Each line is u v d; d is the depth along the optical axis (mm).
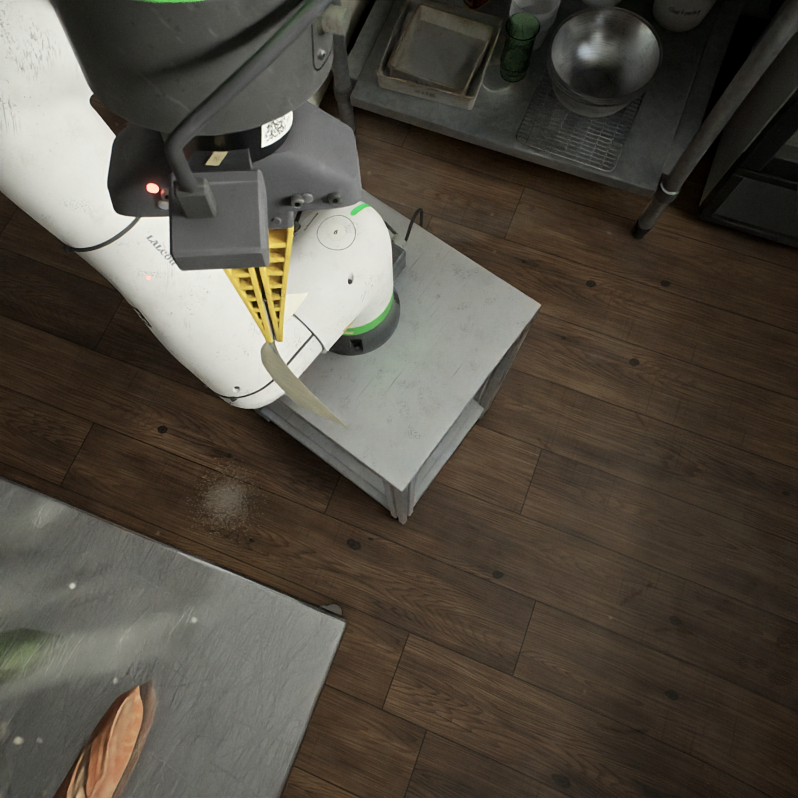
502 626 1582
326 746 1521
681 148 1664
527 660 1560
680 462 1681
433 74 1743
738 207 1731
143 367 1795
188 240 250
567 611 1588
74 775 686
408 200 1918
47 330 1834
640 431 1706
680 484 1665
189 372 1787
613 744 1507
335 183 310
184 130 210
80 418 1759
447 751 1511
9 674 743
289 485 1692
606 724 1518
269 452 1718
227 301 708
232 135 274
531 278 1837
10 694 737
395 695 1547
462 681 1551
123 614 757
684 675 1542
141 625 753
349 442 999
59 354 1813
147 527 1673
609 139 1657
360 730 1528
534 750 1507
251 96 239
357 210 828
